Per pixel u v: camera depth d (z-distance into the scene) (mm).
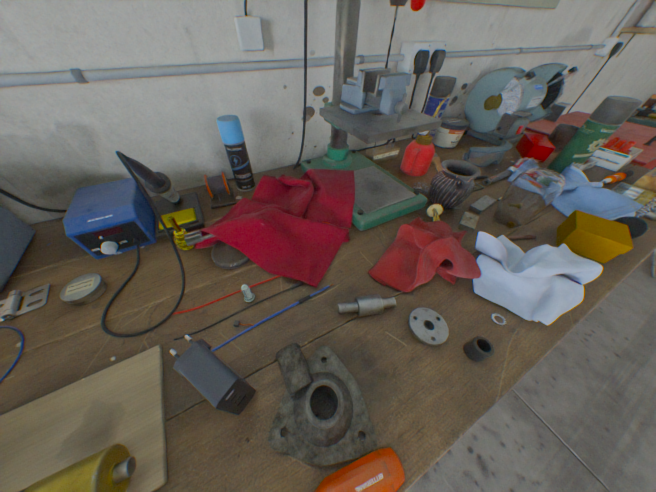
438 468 839
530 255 351
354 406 249
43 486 175
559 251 327
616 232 400
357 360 290
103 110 412
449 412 253
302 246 428
